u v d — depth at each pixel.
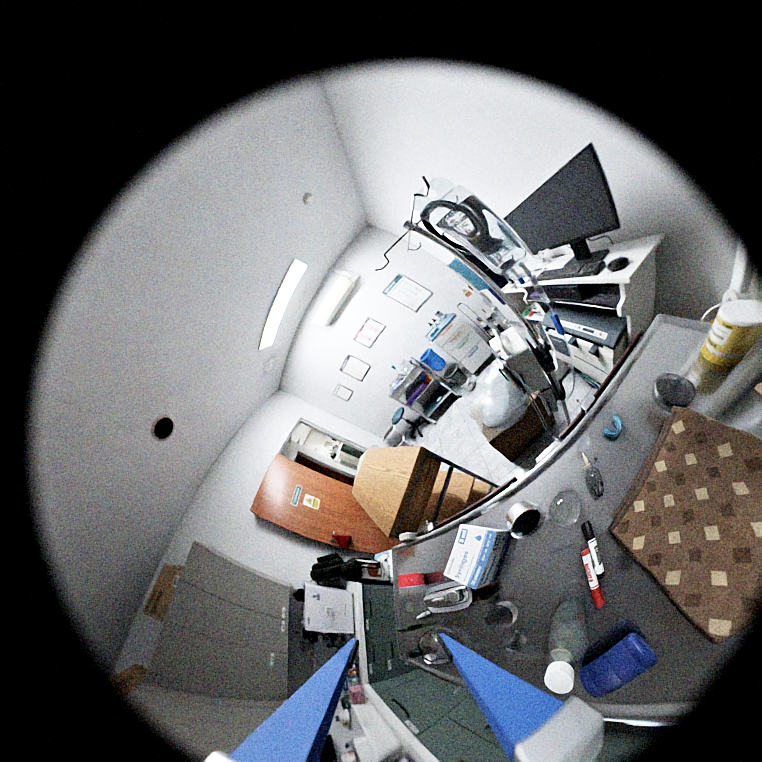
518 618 0.149
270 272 0.420
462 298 1.705
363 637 0.549
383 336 2.150
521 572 0.232
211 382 0.564
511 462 1.346
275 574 0.831
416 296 1.701
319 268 0.933
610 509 0.119
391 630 0.709
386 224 0.609
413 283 1.532
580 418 0.264
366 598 0.887
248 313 0.571
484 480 1.129
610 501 0.125
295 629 0.494
